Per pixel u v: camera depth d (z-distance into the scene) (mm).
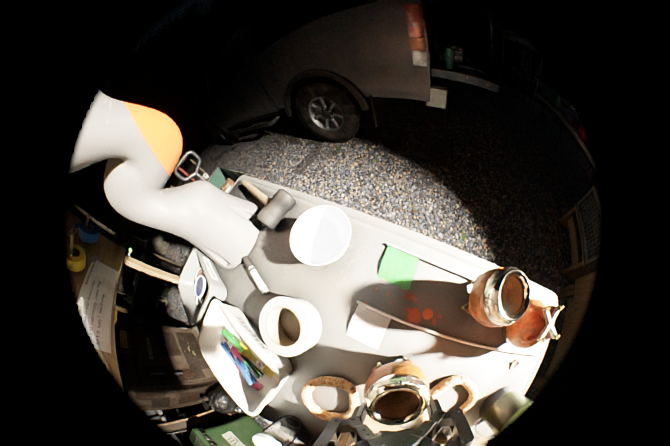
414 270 248
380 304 244
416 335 196
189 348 785
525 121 956
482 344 136
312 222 330
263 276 344
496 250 702
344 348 222
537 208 606
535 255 509
